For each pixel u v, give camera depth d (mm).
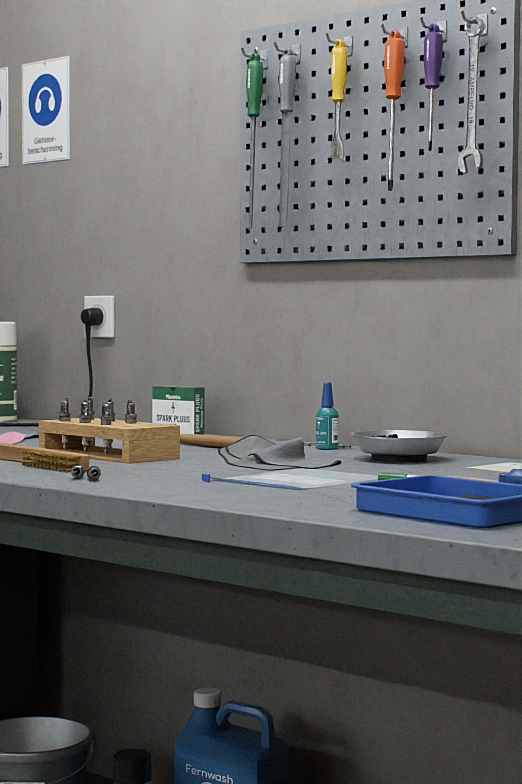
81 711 2873
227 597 2586
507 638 2188
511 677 2185
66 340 2860
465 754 2248
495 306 2180
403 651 2322
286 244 2437
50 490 1755
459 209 2197
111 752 2816
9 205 2967
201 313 2603
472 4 2167
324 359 2411
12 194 2959
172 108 2633
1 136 2972
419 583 1413
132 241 2719
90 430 2114
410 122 2253
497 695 2204
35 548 1816
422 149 2260
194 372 2621
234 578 1583
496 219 2153
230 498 1662
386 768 2355
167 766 2709
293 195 2422
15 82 2938
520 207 2143
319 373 2420
